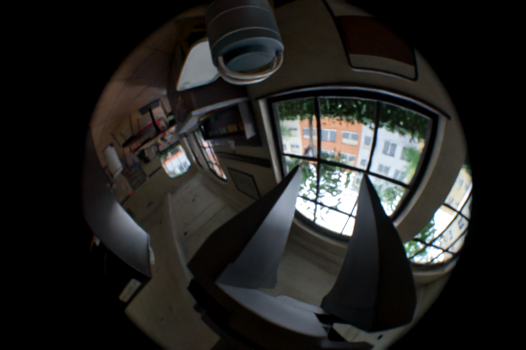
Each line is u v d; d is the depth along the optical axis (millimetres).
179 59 289
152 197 3801
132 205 2777
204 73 354
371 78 277
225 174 2572
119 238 196
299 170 76
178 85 309
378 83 269
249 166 1606
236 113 1051
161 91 818
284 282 1463
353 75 332
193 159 5047
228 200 3369
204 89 536
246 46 82
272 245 60
